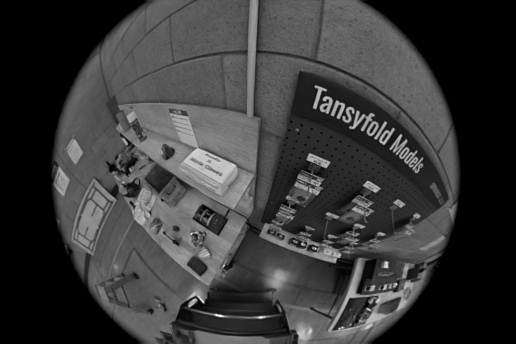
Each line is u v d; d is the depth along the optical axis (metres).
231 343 0.204
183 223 0.737
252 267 1.255
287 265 1.270
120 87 0.486
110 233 1.086
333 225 0.547
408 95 0.078
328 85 0.171
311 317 0.760
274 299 0.995
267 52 0.188
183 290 0.953
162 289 0.873
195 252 0.635
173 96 0.397
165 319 0.533
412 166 0.145
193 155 0.490
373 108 0.148
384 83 0.109
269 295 0.956
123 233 1.195
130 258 0.990
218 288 1.055
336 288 0.971
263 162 0.478
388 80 0.097
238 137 0.404
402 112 0.118
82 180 0.647
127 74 0.343
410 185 0.176
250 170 0.518
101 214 1.091
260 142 0.409
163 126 0.580
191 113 0.406
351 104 0.173
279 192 0.536
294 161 0.367
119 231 1.186
